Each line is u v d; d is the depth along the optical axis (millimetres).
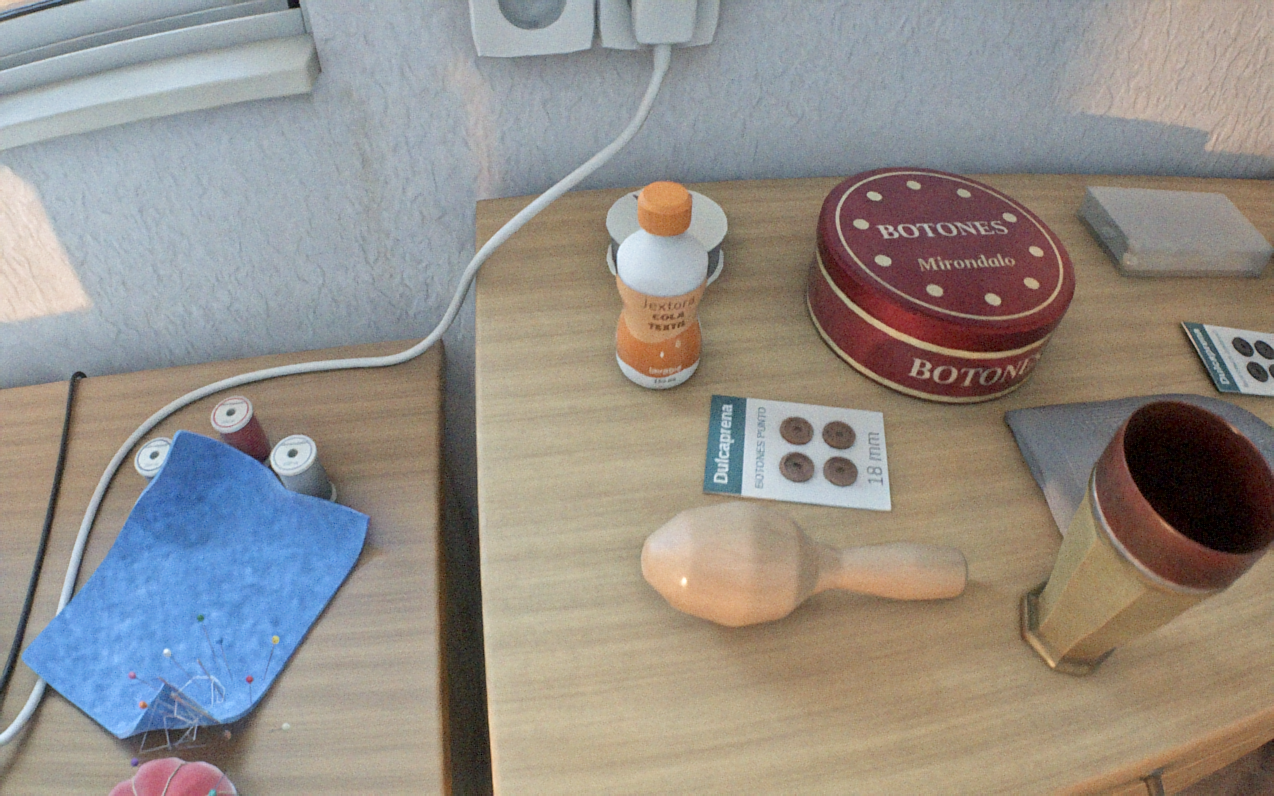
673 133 537
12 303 528
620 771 285
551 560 347
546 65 483
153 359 602
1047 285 396
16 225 480
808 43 498
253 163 493
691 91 514
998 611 332
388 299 604
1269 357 444
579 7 416
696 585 297
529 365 427
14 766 354
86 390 551
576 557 349
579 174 443
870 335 405
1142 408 256
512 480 376
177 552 456
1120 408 405
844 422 400
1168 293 490
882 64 516
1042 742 290
